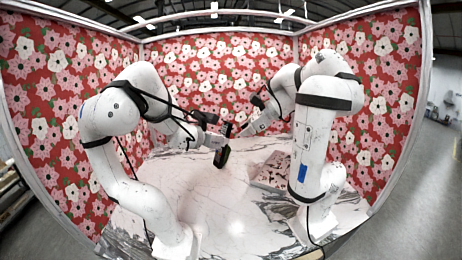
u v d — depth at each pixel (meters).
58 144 0.199
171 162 0.820
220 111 1.023
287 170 0.730
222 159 0.552
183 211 0.492
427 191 0.855
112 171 0.230
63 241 0.461
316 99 0.187
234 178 0.694
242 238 0.393
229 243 0.375
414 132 0.223
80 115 0.145
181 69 0.858
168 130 0.316
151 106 0.248
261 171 0.737
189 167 0.778
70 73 0.228
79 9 2.416
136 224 0.389
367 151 0.458
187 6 7.178
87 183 0.307
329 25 0.522
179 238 0.289
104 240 0.274
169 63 0.823
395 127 0.313
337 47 0.530
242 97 1.009
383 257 0.533
